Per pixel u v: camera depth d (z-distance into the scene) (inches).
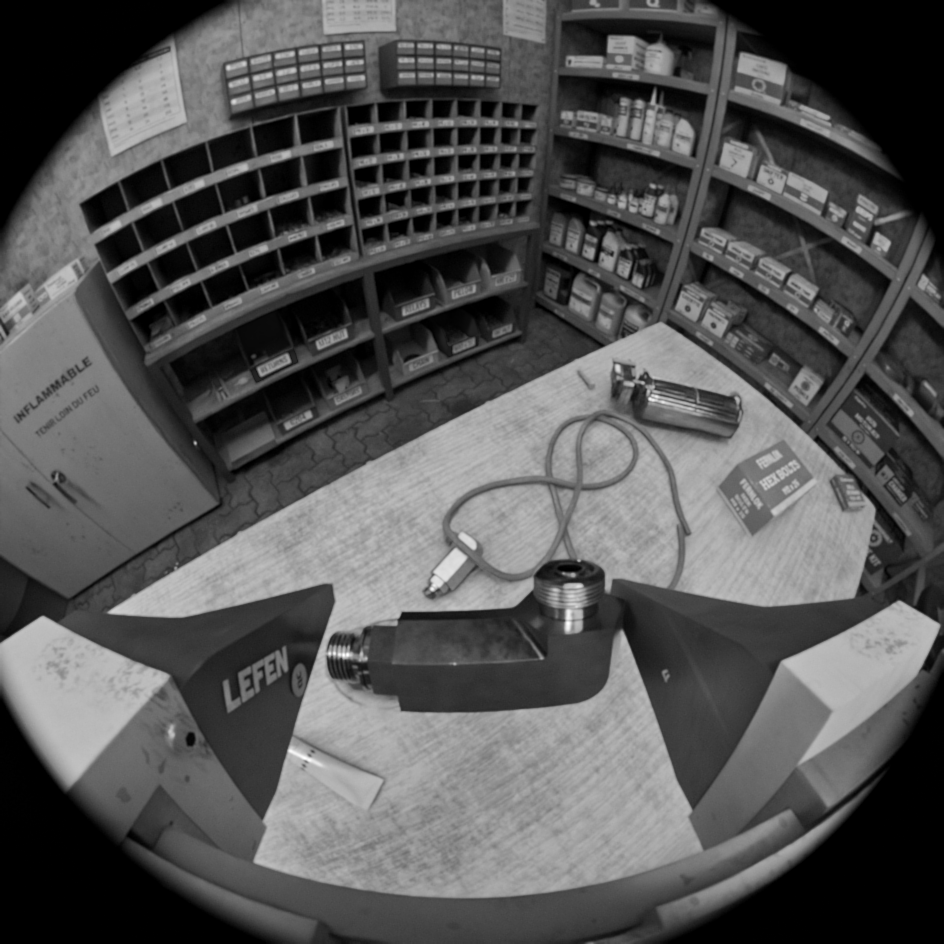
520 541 14.70
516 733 10.20
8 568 27.54
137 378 36.81
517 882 6.63
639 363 22.11
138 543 47.05
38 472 27.49
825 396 40.96
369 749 9.74
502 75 43.90
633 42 30.82
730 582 13.11
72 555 37.49
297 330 58.77
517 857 7.29
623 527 15.00
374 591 13.36
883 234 25.99
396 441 65.67
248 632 1.99
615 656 3.02
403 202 48.52
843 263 36.34
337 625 12.47
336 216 44.04
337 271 47.13
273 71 24.57
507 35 36.74
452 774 9.31
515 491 16.16
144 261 29.55
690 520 15.10
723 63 23.33
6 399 19.85
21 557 29.01
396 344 77.64
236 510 56.21
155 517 47.05
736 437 18.31
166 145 26.31
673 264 55.33
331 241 51.99
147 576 47.18
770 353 55.13
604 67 39.47
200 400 50.01
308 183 44.28
